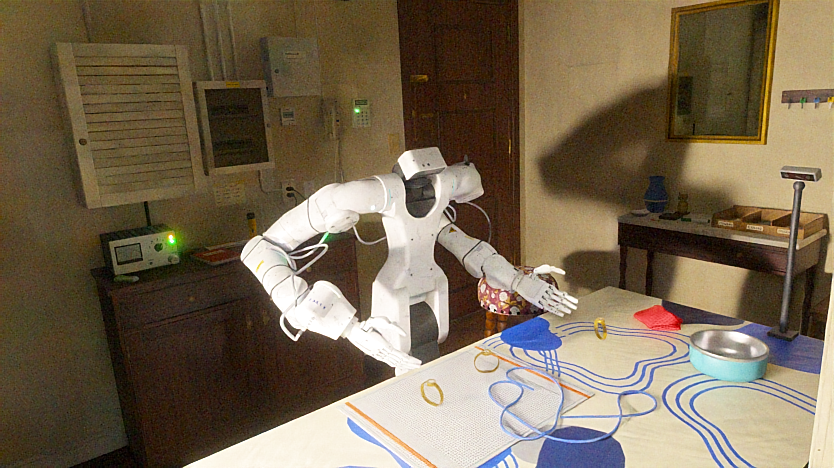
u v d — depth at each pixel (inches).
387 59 123.25
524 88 152.74
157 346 86.24
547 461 41.58
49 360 90.75
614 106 132.51
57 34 84.95
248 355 95.81
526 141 155.79
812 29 99.21
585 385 52.11
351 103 118.69
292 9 107.80
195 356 90.25
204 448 93.26
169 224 99.38
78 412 94.61
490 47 142.50
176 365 88.53
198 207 102.14
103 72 82.26
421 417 47.98
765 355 50.49
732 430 44.20
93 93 81.76
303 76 107.30
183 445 90.94
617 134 133.23
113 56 82.64
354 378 111.00
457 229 72.12
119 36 90.16
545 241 156.98
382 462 42.42
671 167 124.23
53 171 87.25
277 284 50.97
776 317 112.69
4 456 88.79
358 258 126.31
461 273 148.11
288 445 45.16
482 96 143.29
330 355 106.87
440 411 48.76
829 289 104.47
